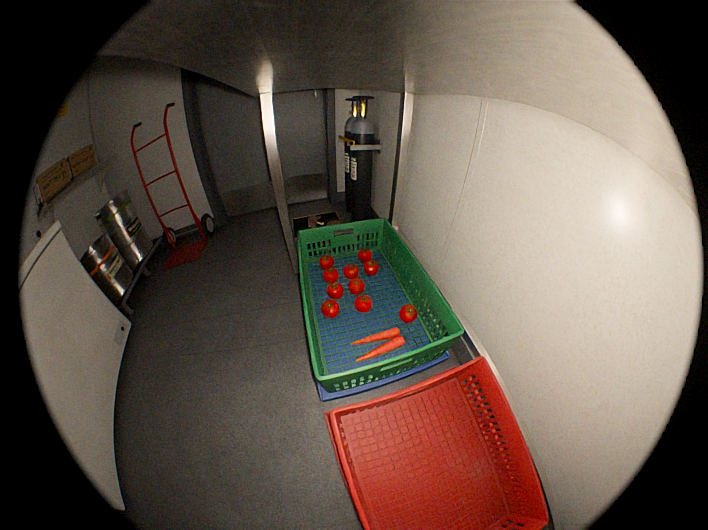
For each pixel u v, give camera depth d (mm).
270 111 455
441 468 318
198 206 1212
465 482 270
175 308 792
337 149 1327
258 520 201
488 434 342
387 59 198
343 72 292
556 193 243
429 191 696
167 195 1010
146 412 348
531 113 217
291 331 780
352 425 432
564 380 239
